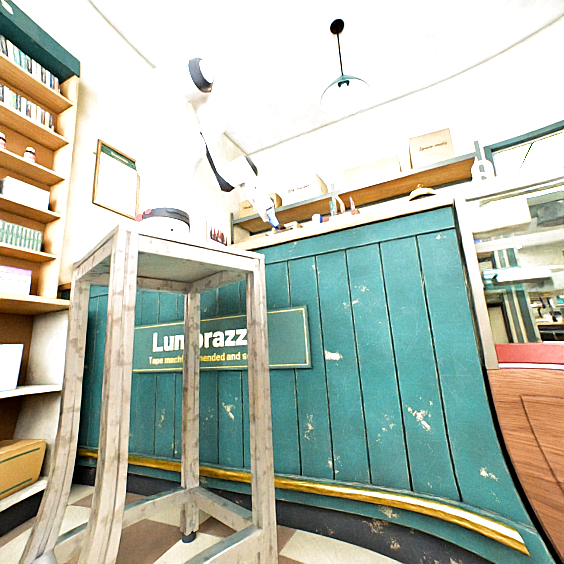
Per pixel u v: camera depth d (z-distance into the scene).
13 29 1.726
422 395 0.880
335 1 2.308
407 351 0.918
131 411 1.376
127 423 0.604
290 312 1.099
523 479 0.757
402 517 0.844
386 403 0.918
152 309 1.430
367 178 2.784
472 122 2.818
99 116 2.174
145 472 1.268
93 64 2.206
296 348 1.064
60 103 1.837
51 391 1.451
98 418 1.462
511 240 1.307
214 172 1.378
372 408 0.932
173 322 1.343
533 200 5.571
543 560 0.746
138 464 1.217
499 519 0.769
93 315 1.618
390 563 0.871
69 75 1.901
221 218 3.244
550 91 2.629
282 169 3.677
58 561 0.797
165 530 1.045
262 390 0.823
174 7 2.301
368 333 0.976
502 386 0.792
